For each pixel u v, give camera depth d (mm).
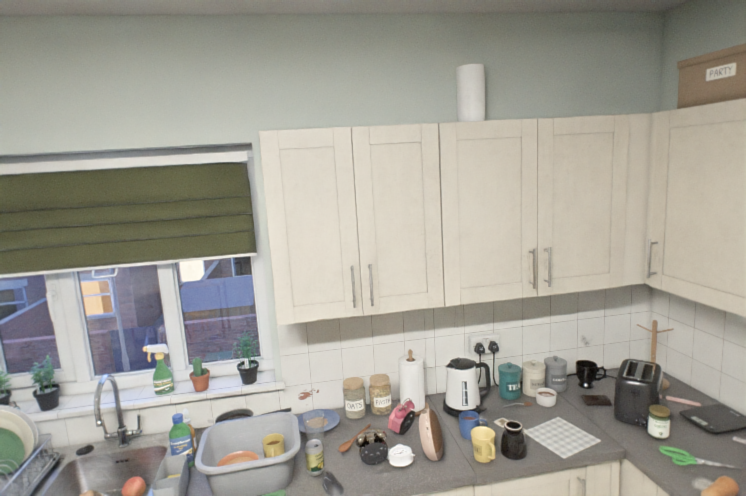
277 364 2118
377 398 2078
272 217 1693
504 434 1766
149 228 1939
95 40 1788
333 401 2185
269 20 1883
